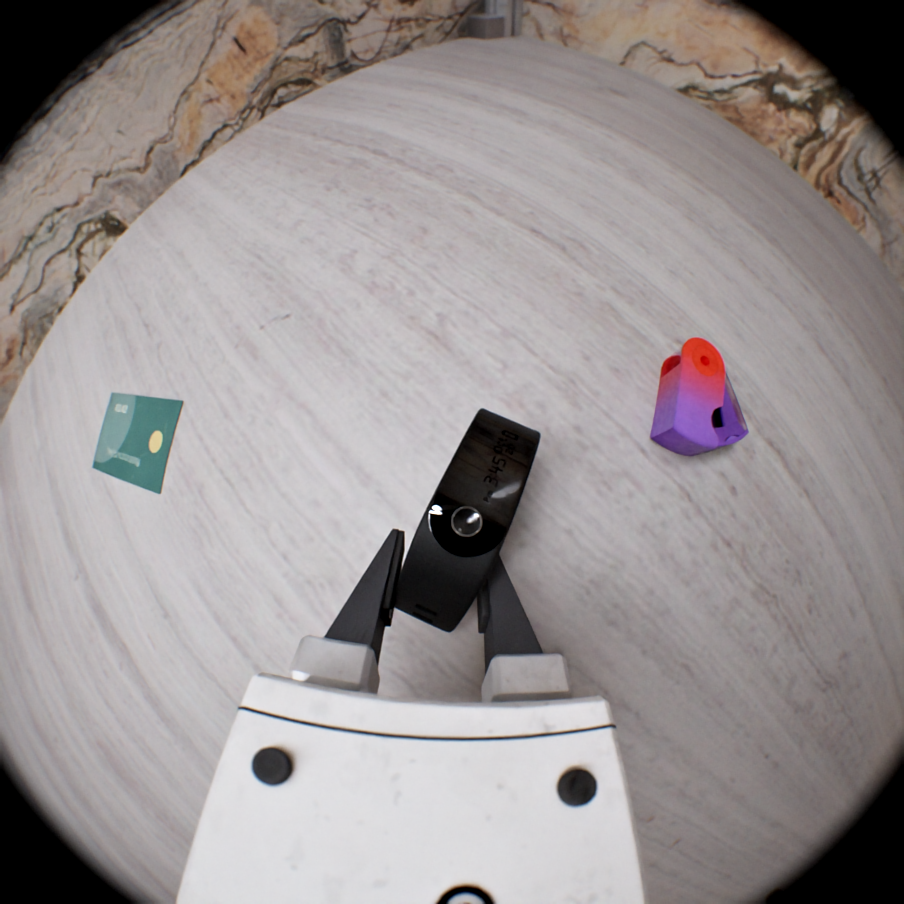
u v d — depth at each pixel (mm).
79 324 178
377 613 79
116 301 175
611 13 155
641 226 157
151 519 140
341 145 186
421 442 139
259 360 152
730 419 117
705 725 107
